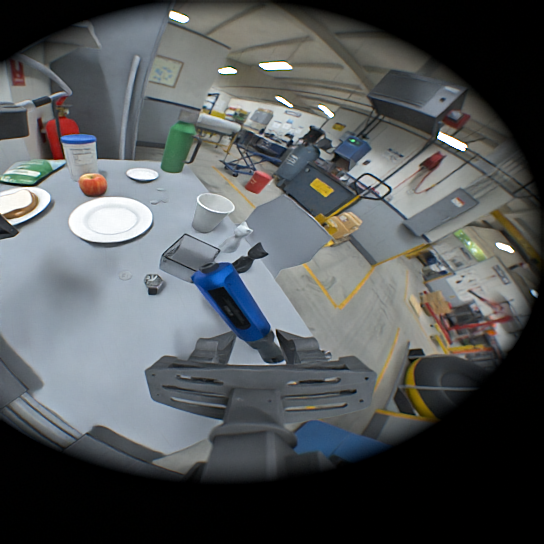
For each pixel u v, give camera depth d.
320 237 0.586
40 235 0.241
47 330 0.151
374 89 1.044
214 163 2.863
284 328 0.298
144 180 0.471
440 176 1.211
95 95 0.438
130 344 0.189
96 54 0.253
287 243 0.715
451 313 2.437
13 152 0.315
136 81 0.446
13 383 0.067
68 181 0.366
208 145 3.983
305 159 2.501
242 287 0.141
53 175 0.358
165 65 1.164
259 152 2.328
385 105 1.139
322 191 2.325
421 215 1.510
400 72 0.674
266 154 2.390
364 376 0.052
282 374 0.063
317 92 4.483
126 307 0.229
